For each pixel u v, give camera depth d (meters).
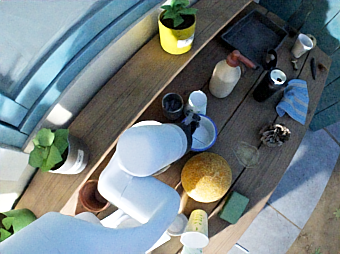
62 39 0.315
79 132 0.461
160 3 0.455
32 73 0.300
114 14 0.373
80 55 0.372
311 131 1.508
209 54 0.756
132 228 0.208
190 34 0.442
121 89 0.485
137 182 0.288
